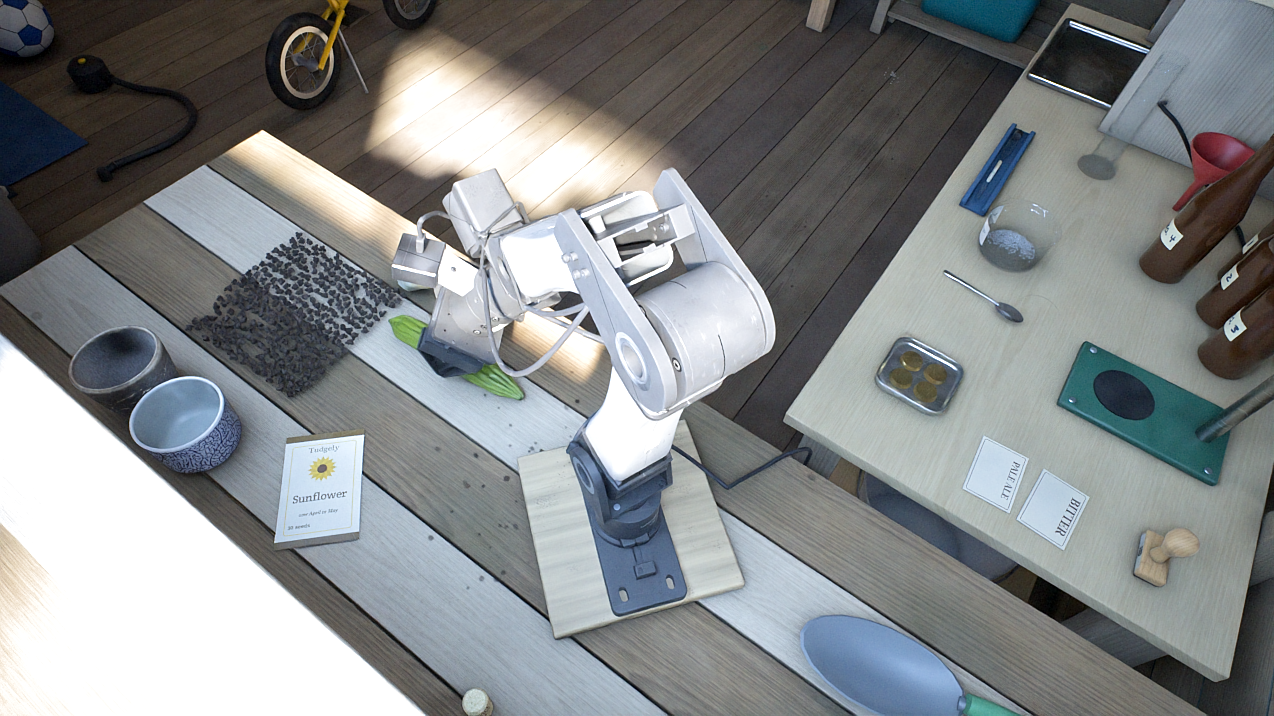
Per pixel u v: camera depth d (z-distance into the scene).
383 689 0.278
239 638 0.286
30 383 0.347
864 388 0.991
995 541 0.879
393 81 2.524
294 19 2.191
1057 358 1.037
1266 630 0.871
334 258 0.937
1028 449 0.949
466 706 0.613
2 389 0.344
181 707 0.271
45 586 0.294
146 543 0.305
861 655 0.690
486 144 2.358
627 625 0.700
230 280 0.919
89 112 2.354
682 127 2.456
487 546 0.738
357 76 2.530
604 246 0.409
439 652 0.678
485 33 2.717
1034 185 1.250
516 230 0.590
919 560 0.751
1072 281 1.125
